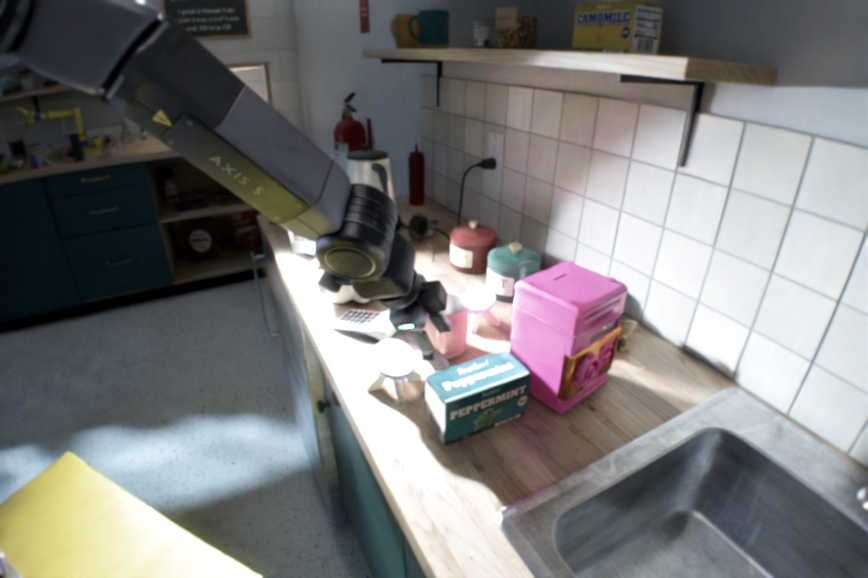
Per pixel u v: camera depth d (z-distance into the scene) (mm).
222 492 1555
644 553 645
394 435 634
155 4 2532
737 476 638
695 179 733
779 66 581
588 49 724
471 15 1202
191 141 264
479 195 1344
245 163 277
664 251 819
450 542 492
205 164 280
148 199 2456
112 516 570
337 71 2340
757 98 620
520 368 649
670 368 776
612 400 704
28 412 1824
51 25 196
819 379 610
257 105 282
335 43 2280
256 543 1389
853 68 496
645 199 832
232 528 1431
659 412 679
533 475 576
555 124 1001
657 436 630
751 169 646
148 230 2521
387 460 594
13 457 1588
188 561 526
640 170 828
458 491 553
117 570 502
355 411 674
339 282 453
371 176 1246
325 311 929
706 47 670
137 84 229
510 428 649
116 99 236
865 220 521
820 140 550
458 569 464
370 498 914
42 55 200
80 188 2258
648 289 871
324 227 324
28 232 2204
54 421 1794
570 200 1010
